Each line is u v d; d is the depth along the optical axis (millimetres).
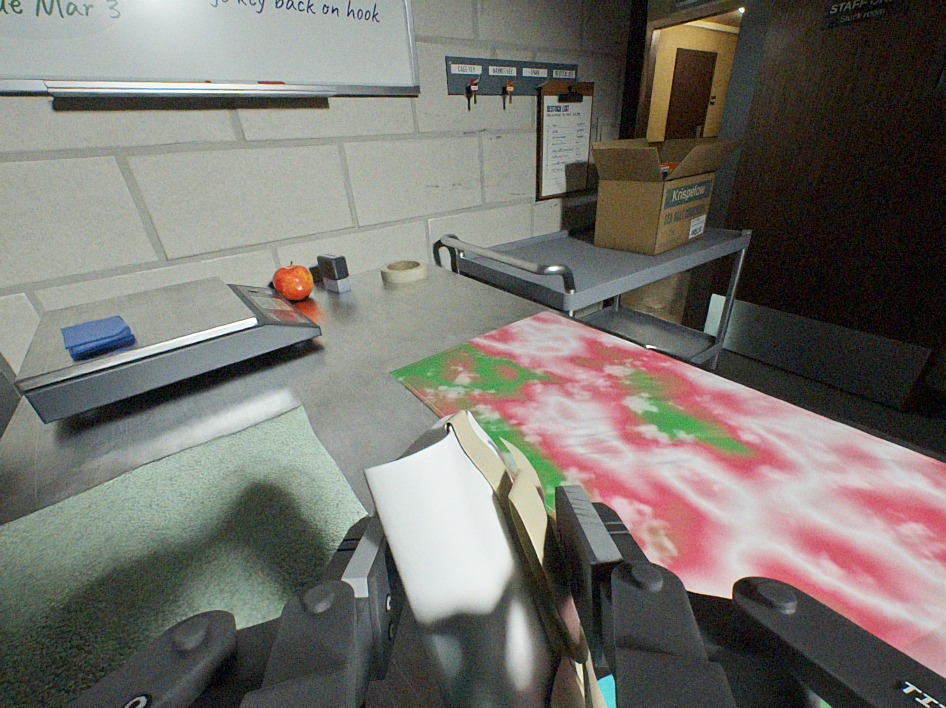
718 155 1095
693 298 2470
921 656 240
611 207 1165
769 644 59
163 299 676
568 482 374
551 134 1229
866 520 323
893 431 1694
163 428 483
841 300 1844
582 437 427
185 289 720
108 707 54
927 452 385
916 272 1621
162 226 777
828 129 1706
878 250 1693
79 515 370
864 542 306
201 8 698
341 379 562
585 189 1402
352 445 437
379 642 79
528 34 1102
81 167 687
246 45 750
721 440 412
